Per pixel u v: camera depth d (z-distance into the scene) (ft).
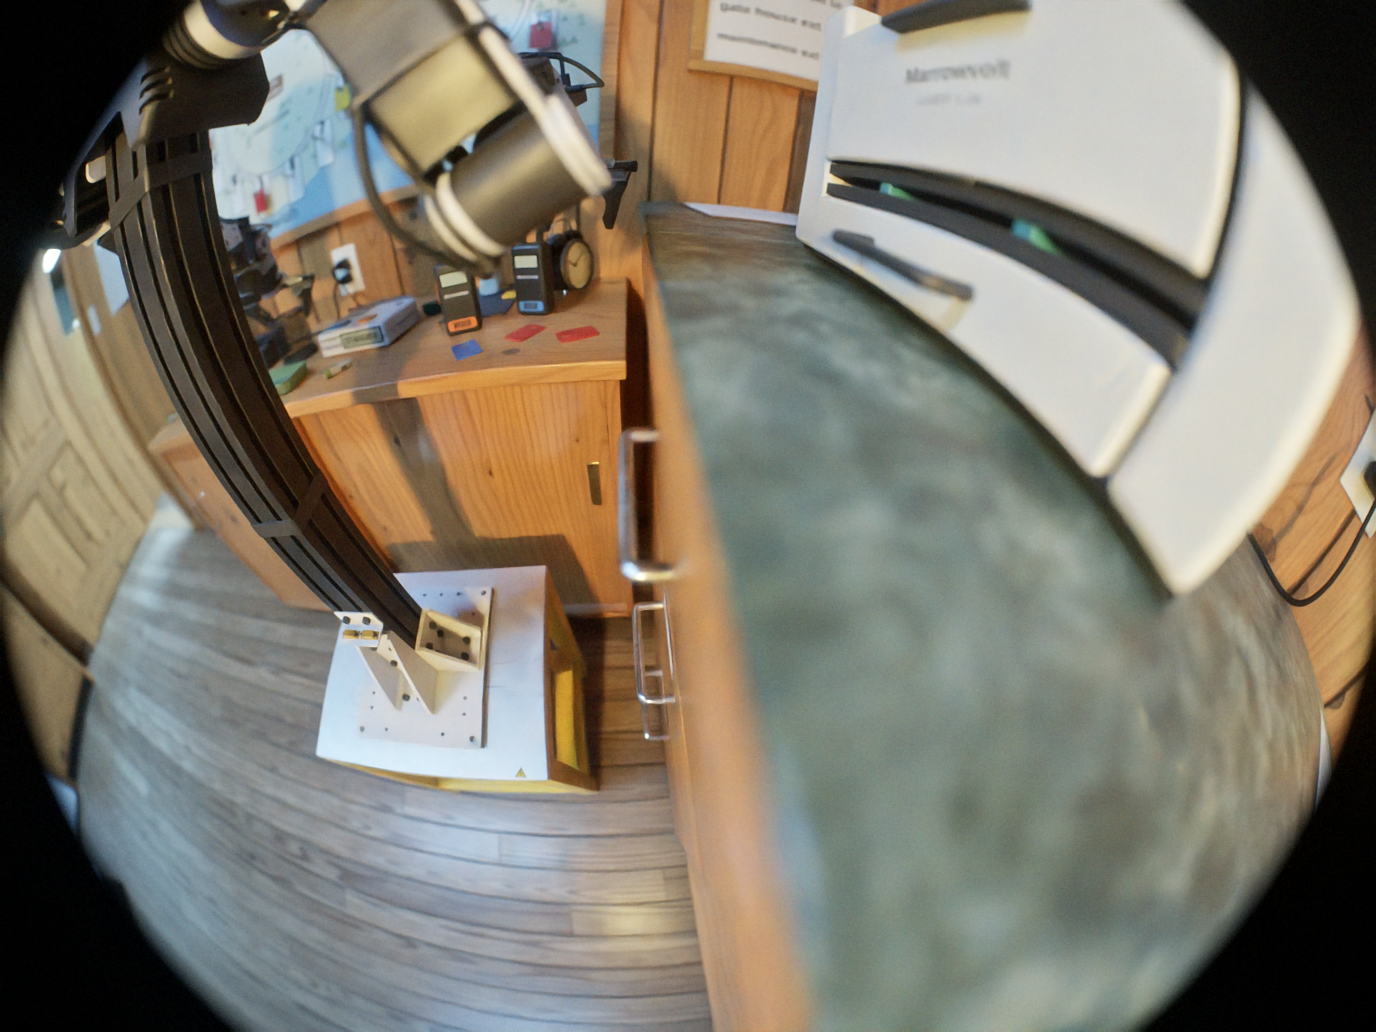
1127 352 0.206
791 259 0.898
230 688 1.958
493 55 0.253
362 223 1.689
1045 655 0.186
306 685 2.345
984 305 0.395
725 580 0.231
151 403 1.603
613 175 1.014
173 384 0.333
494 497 2.130
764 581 0.225
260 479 0.577
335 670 1.316
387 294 2.129
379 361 1.503
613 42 1.210
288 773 1.707
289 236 1.455
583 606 3.111
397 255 1.951
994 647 0.193
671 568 0.612
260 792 1.435
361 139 0.258
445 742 1.210
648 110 1.624
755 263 0.805
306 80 0.677
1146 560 0.225
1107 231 0.381
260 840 1.105
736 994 1.077
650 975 1.324
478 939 1.314
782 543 0.245
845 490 0.284
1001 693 0.171
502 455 1.925
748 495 0.273
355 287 1.990
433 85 0.247
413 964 0.960
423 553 2.412
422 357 1.512
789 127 1.749
